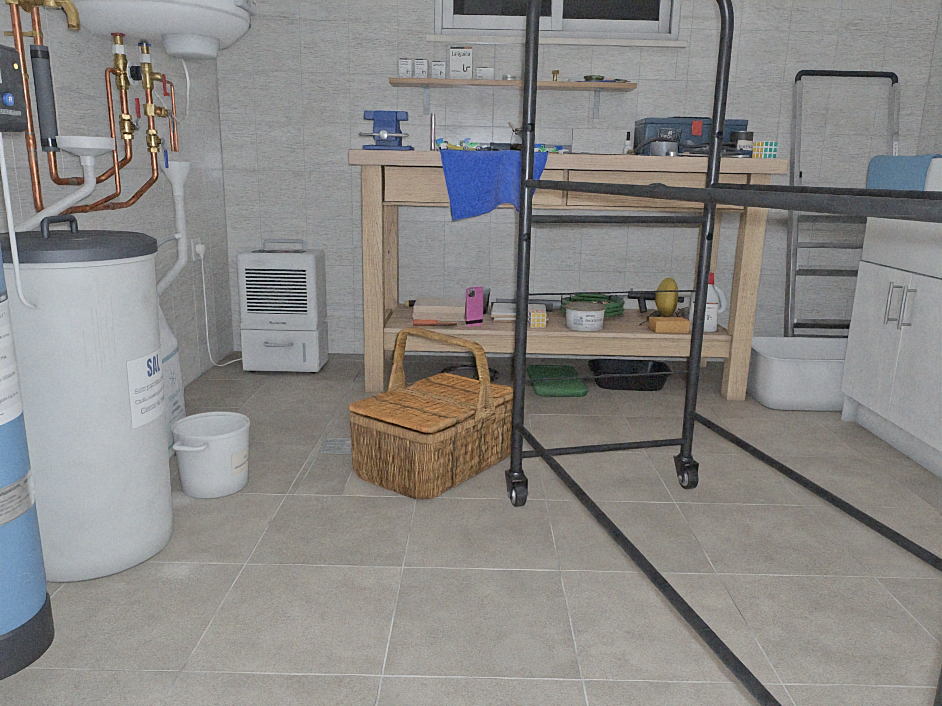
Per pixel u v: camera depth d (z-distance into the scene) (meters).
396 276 3.038
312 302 2.806
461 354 3.230
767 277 3.141
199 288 2.813
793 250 2.926
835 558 1.575
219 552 1.544
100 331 1.339
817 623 1.343
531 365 2.990
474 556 1.551
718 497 1.862
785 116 2.980
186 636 1.267
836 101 2.965
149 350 1.448
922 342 2.010
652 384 2.747
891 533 1.249
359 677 1.174
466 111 2.979
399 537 1.624
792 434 2.332
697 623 0.985
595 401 2.626
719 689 1.165
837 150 3.012
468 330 2.627
